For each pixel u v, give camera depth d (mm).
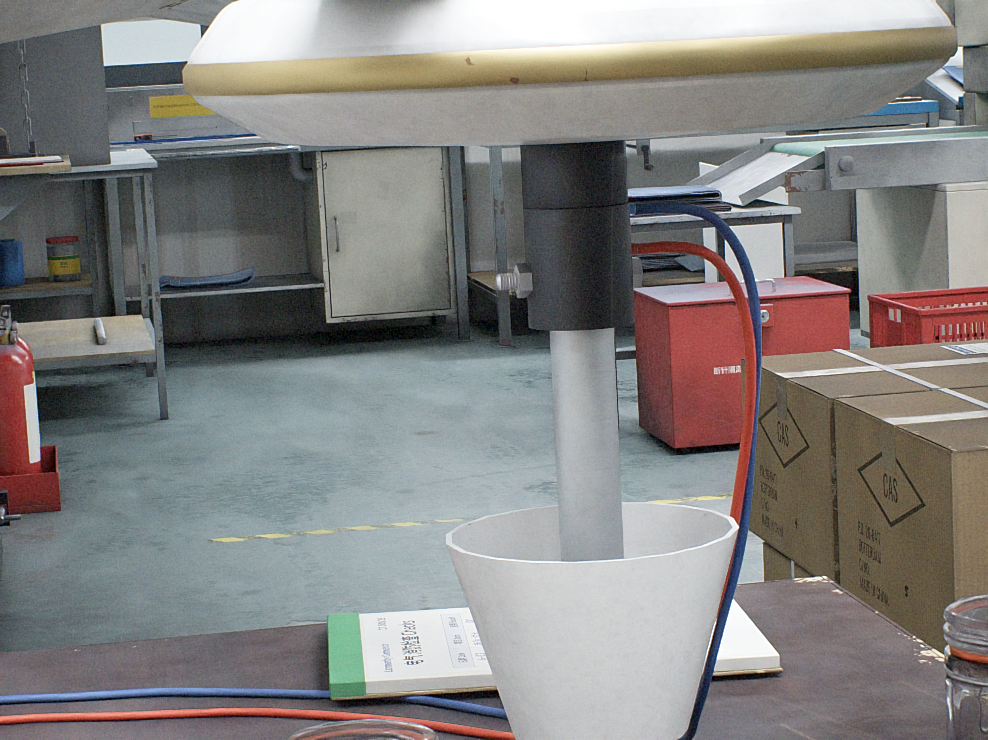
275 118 755
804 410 3359
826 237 10105
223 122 9134
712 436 6619
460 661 1170
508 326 9018
